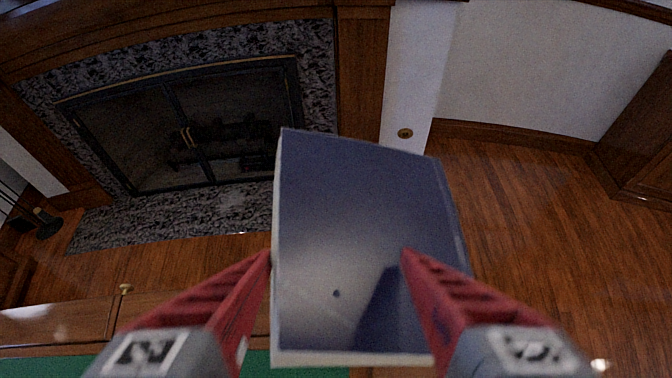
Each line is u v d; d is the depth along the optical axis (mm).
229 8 528
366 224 165
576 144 1374
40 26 463
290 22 601
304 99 955
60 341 470
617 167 1247
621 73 830
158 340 81
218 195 1448
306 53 731
